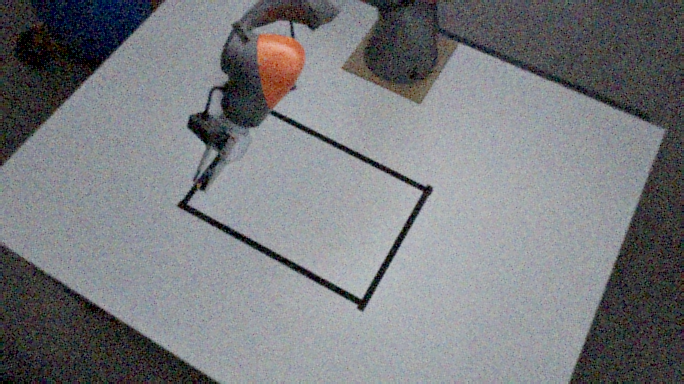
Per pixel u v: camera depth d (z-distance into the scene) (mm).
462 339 1470
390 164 1708
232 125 1217
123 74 1860
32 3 2649
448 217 1629
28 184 1673
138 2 2820
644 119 1789
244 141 1240
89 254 1574
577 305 1512
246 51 1143
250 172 1694
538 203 1650
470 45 1925
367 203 1648
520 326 1486
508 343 1466
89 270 1553
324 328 1482
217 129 1164
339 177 1687
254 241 1593
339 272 1552
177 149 1730
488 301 1516
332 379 1424
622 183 1681
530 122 1779
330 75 1861
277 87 1168
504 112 1796
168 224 1616
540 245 1590
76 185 1672
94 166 1702
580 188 1673
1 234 1600
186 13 1984
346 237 1599
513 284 1538
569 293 1527
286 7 1145
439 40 1916
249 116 1197
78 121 1775
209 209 1638
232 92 1184
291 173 1693
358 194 1662
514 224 1619
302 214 1632
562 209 1642
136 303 1511
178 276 1546
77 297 2288
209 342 1465
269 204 1646
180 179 1683
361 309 1505
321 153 1725
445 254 1577
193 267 1557
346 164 1708
